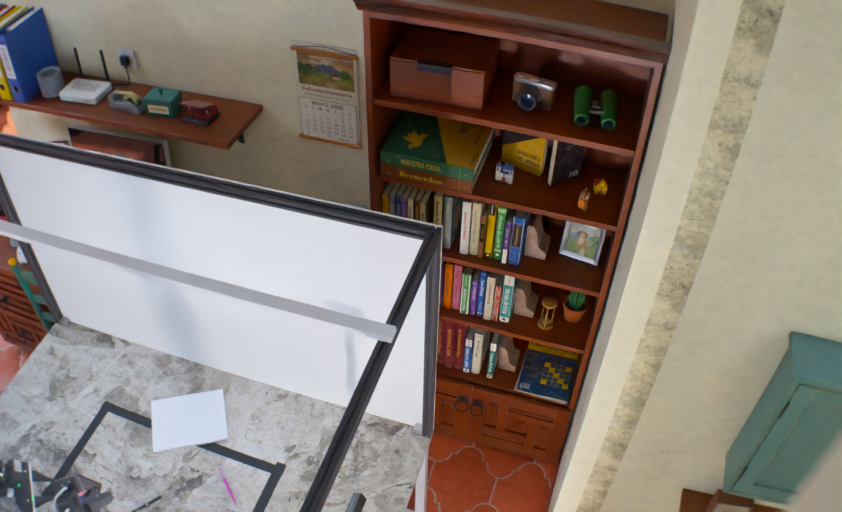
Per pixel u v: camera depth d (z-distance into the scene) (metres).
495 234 2.444
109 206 2.152
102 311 2.582
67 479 1.680
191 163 3.053
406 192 2.475
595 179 2.312
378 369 1.488
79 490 1.683
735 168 1.326
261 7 2.431
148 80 2.814
